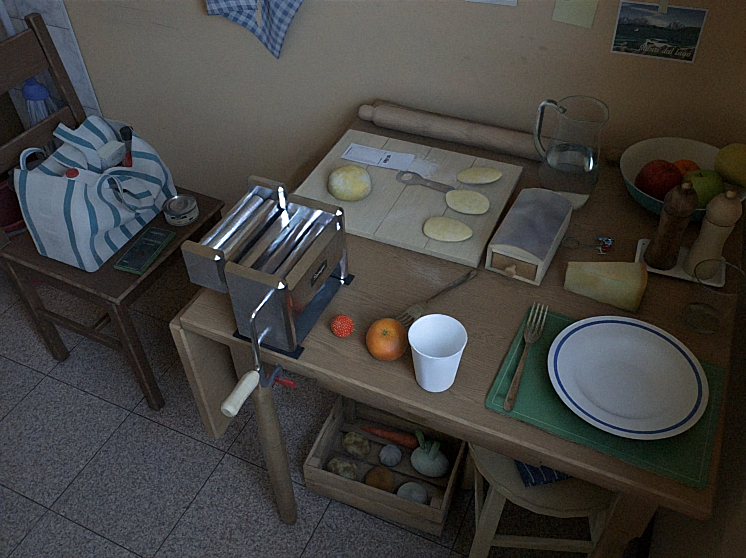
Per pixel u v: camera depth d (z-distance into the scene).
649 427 0.854
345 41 1.522
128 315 1.605
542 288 1.097
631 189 1.190
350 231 1.203
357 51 1.526
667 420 0.862
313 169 1.358
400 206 1.239
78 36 1.883
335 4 1.472
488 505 1.234
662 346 0.950
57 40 1.918
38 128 1.692
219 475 1.700
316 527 1.595
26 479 1.705
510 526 1.585
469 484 1.631
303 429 1.791
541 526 1.583
